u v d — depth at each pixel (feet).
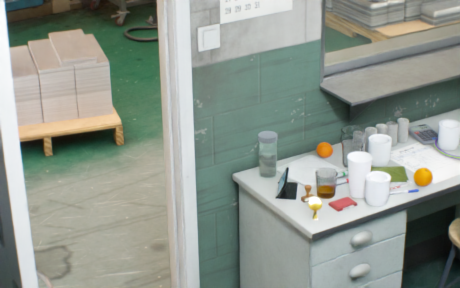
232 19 11.292
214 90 11.538
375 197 11.194
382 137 12.241
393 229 11.534
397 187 11.674
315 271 11.111
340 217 11.072
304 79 12.176
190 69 11.201
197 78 11.352
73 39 19.215
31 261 7.757
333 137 12.785
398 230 11.587
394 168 12.074
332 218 11.056
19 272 7.774
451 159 12.328
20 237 7.626
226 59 11.463
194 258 12.268
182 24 10.926
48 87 18.251
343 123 12.786
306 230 10.858
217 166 11.977
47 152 18.209
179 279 12.522
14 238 7.637
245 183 11.859
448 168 12.104
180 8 10.839
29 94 18.206
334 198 11.476
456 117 13.506
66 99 18.447
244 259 12.471
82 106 18.582
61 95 18.383
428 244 14.598
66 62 18.154
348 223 10.995
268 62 11.793
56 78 18.222
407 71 12.751
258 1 11.385
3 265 8.304
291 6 11.655
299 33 11.872
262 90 11.902
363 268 11.419
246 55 11.589
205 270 12.497
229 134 11.891
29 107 18.314
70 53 18.493
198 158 11.784
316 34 12.013
